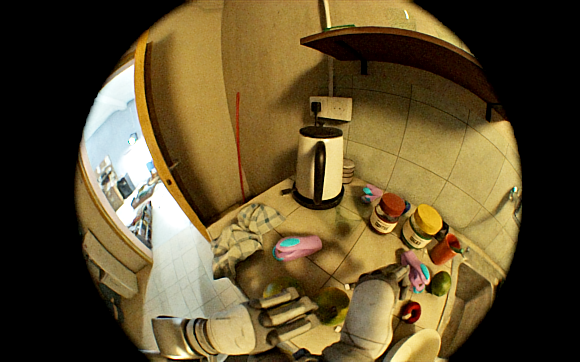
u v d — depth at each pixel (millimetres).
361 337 73
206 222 1480
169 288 736
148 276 728
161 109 604
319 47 214
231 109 1071
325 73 387
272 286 199
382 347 52
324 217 396
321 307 166
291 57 417
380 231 313
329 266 278
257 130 936
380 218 298
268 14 250
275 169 1035
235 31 427
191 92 744
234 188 1643
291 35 326
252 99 778
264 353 79
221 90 952
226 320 94
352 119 431
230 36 484
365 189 393
